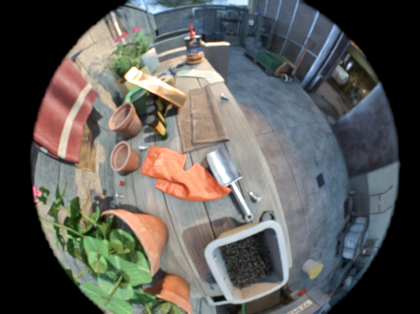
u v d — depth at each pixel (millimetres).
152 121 240
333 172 1107
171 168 293
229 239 173
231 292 140
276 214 274
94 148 238
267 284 149
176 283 175
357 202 774
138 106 313
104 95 271
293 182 1084
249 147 328
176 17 953
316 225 919
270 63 1380
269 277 172
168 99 280
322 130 1307
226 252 224
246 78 1556
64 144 76
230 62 1744
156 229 199
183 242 254
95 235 87
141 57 311
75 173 137
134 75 192
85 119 148
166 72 449
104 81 243
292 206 1011
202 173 301
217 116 339
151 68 430
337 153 1198
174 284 167
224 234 233
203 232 264
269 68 1489
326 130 1316
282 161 1150
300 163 1144
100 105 256
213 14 1083
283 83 1589
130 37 302
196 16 1087
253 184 299
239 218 275
